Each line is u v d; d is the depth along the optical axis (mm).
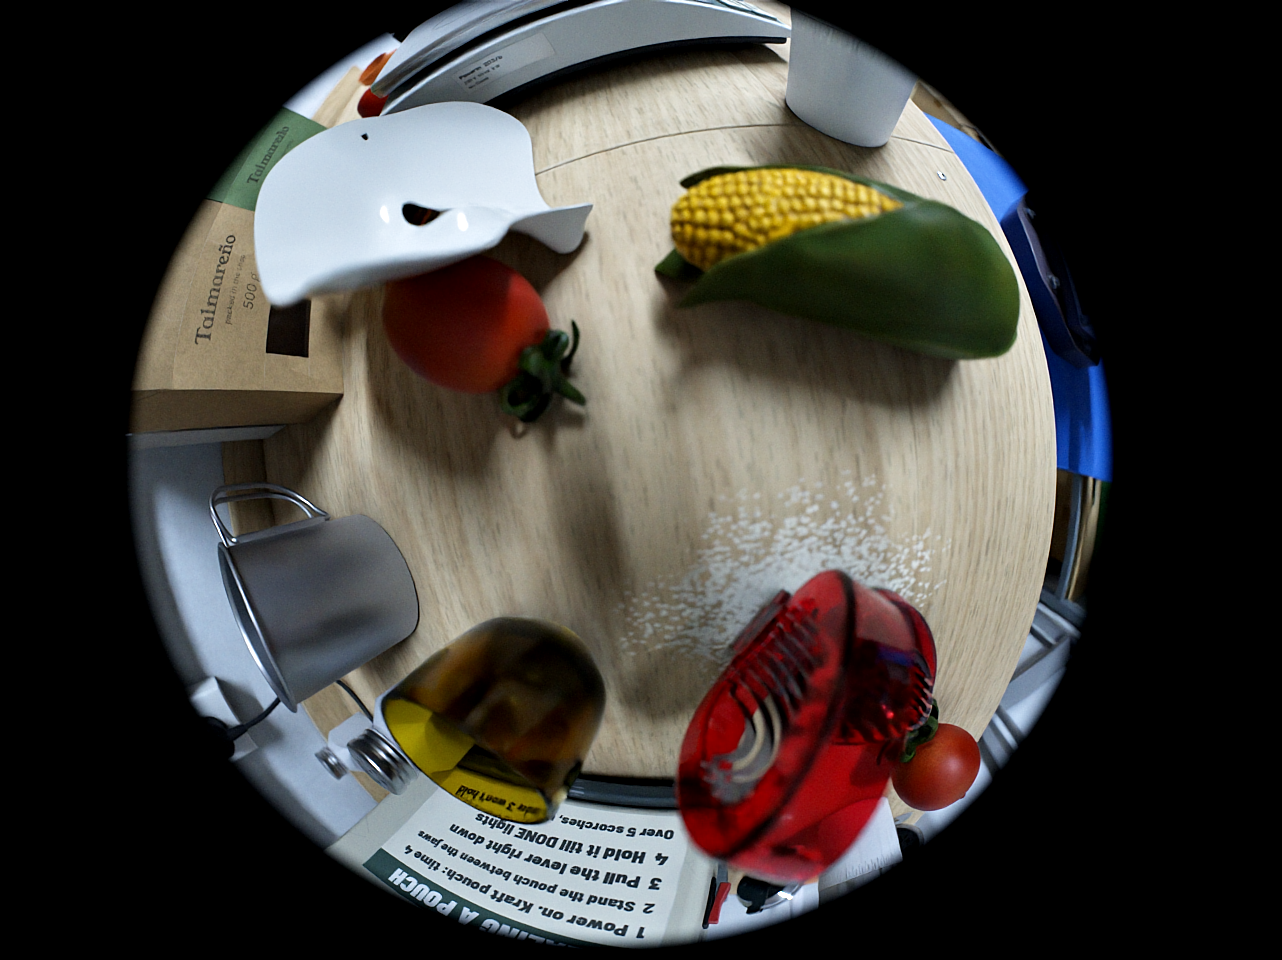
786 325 118
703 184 79
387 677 210
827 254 67
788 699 83
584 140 129
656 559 140
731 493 130
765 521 127
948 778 52
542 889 63
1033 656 257
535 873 74
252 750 93
